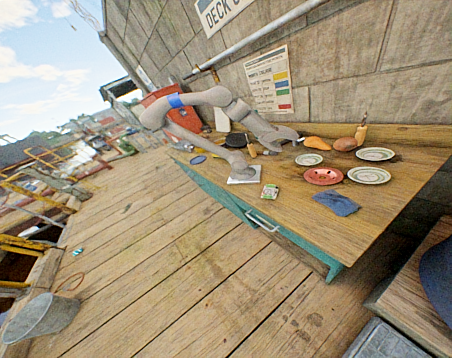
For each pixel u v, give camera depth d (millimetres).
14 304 1292
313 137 680
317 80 634
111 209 2394
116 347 934
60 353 1001
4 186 2064
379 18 417
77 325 1114
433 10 358
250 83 879
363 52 485
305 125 778
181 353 823
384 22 417
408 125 508
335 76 582
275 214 479
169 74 1476
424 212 738
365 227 367
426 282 456
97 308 1171
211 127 1595
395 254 878
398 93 499
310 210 451
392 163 497
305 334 739
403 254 811
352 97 594
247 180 642
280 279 954
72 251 1839
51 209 3458
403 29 404
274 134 496
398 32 413
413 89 470
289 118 878
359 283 827
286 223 442
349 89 582
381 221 367
